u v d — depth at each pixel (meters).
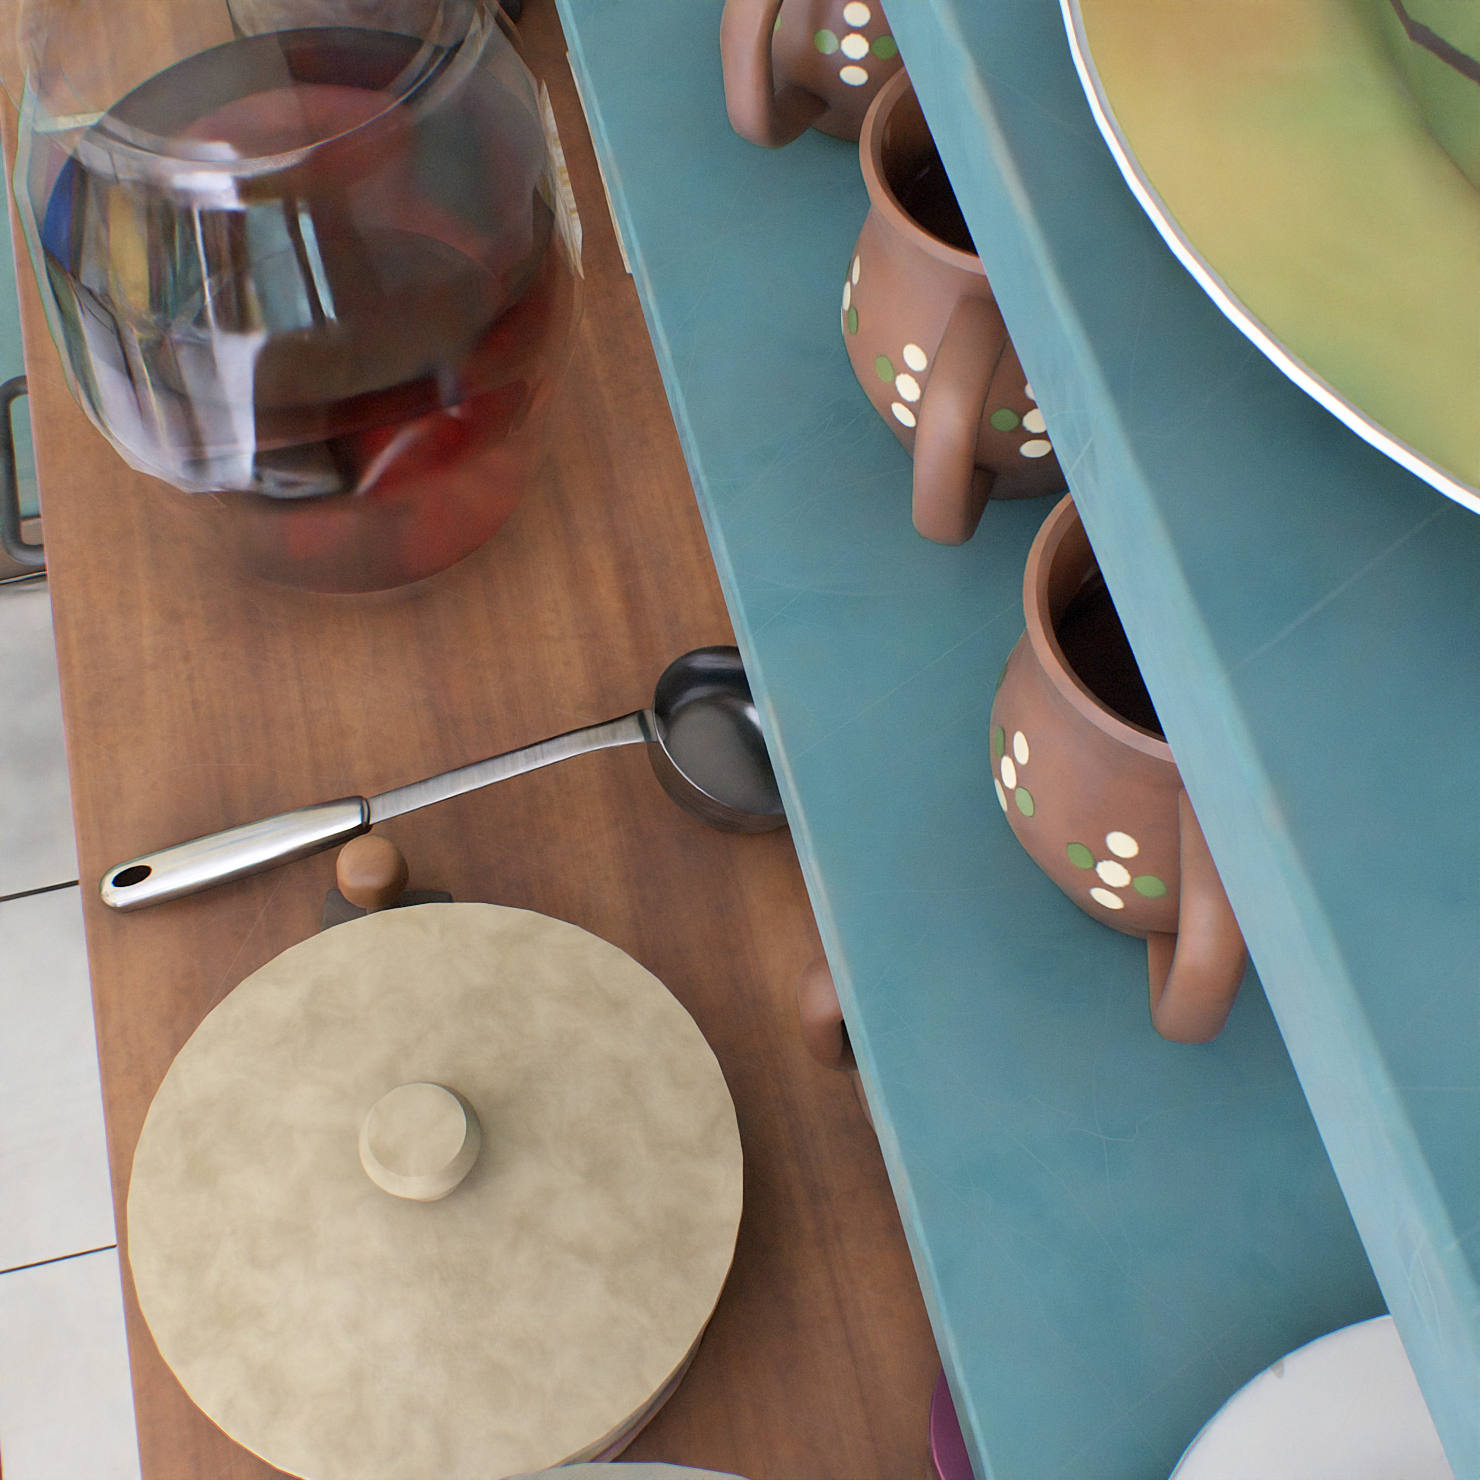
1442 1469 0.452
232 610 1.037
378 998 0.840
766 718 0.577
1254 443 0.233
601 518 1.054
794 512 0.604
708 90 0.682
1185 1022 0.476
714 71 0.686
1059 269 0.245
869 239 0.560
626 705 1.003
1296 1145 0.511
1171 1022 0.478
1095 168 0.252
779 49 0.633
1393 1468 0.450
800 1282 0.871
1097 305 0.243
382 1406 0.768
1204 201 0.225
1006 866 0.549
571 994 0.840
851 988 0.535
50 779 2.035
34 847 2.001
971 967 0.536
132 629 1.034
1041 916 0.542
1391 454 0.209
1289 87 0.232
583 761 0.990
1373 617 0.222
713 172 0.666
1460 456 0.208
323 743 1.000
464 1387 0.769
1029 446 0.561
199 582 1.046
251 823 0.952
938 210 0.601
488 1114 0.810
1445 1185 0.193
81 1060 1.898
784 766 0.566
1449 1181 0.193
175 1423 0.855
